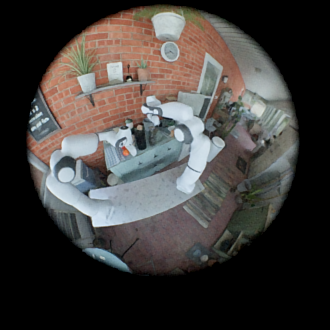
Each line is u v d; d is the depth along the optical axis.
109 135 0.508
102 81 0.491
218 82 1.471
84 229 0.426
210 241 0.570
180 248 0.548
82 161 0.736
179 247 0.562
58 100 0.300
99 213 0.392
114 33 0.238
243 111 4.932
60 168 0.139
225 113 2.015
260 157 1.262
